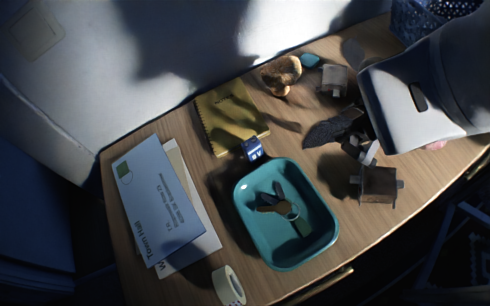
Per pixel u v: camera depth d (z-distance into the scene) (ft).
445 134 0.467
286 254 1.034
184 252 1.135
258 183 1.232
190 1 1.188
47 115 1.253
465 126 0.446
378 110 0.501
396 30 1.543
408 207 1.014
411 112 0.479
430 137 0.473
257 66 1.739
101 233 4.221
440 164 1.065
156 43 1.287
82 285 3.737
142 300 1.056
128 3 1.049
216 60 1.556
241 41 1.523
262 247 1.042
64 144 1.412
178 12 1.207
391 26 1.578
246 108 1.459
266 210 1.124
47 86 1.131
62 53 1.055
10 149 3.544
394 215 1.015
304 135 1.331
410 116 0.479
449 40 0.408
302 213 1.111
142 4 1.087
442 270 2.700
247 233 1.136
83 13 0.971
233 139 1.369
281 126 1.391
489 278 2.365
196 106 1.554
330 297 2.984
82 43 1.078
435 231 3.005
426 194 1.017
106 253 3.991
